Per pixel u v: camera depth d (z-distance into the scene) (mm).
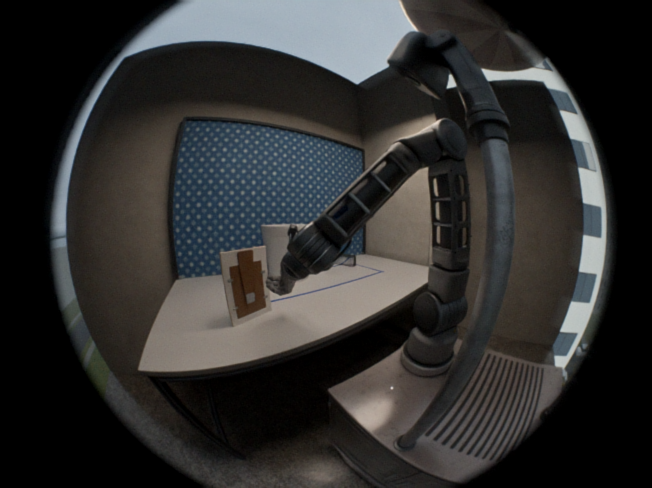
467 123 113
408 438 144
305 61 1045
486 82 75
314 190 1207
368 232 1549
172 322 354
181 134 620
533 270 772
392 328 1268
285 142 1038
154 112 475
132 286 524
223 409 536
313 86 1141
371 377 405
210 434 193
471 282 1306
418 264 1174
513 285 939
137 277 555
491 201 110
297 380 928
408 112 1077
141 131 455
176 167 658
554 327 423
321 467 268
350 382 391
